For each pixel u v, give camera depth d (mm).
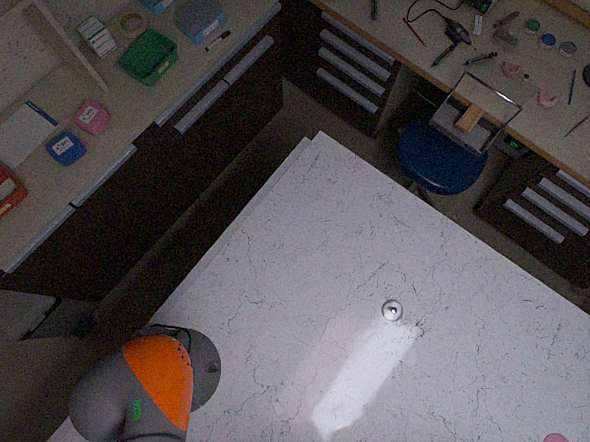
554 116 1438
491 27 1538
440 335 1148
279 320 1148
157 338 759
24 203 1198
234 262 1191
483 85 1466
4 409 1858
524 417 1094
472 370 1124
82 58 1143
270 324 1145
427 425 1082
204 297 1161
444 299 1176
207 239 2102
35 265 1322
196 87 1367
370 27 1524
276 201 1246
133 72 1328
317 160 1288
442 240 1225
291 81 2253
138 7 1403
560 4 1541
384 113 1989
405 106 2348
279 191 1256
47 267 1383
